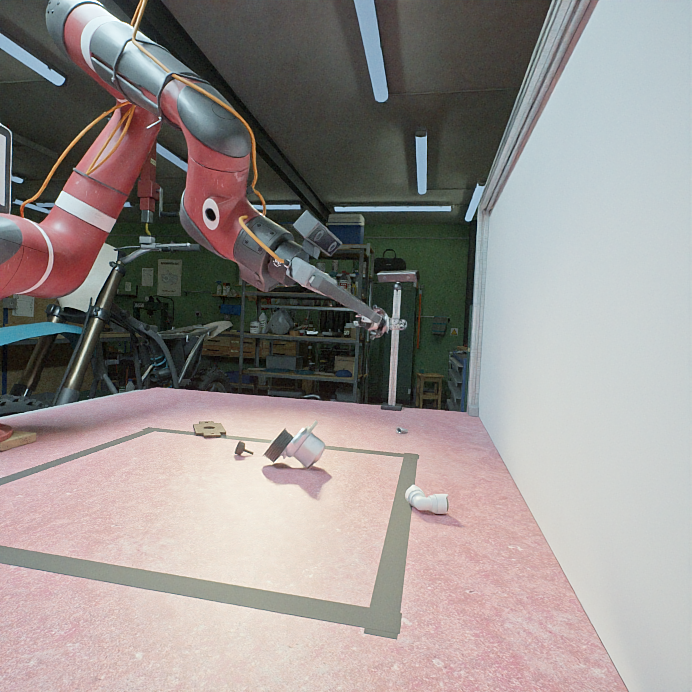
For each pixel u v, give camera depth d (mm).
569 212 488
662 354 276
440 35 2324
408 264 6559
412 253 6544
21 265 724
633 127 336
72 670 293
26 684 280
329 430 999
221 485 635
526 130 743
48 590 376
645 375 296
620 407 332
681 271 260
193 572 413
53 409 1085
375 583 409
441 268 6474
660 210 288
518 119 707
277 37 2402
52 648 312
